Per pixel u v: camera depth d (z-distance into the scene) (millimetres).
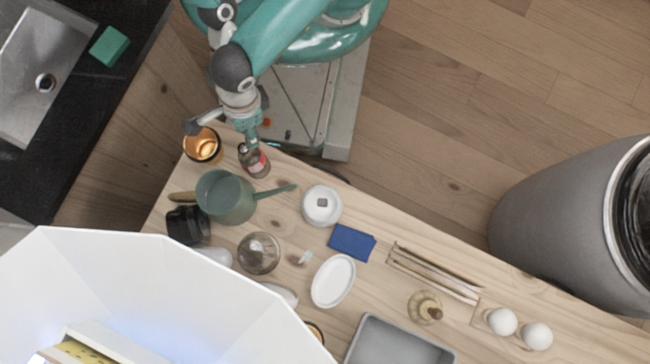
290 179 1212
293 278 1181
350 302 1174
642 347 1162
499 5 2209
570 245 1299
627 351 1161
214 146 1219
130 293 503
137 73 1284
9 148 1199
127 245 462
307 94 1921
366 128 2132
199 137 1169
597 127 2137
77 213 1329
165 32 1319
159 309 516
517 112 2144
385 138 2127
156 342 552
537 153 2121
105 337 477
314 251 1189
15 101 1414
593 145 2127
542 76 2166
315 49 1185
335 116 1976
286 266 1184
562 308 1174
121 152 1401
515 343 1151
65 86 1219
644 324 2029
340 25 1166
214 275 459
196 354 554
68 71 1426
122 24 1241
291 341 460
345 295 1148
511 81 2163
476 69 2169
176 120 1655
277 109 1913
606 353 1160
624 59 2178
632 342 1164
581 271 1292
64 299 493
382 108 2144
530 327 1058
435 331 1166
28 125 1405
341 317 1169
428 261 1114
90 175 1301
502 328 1043
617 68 2173
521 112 2145
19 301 474
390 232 1196
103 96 1216
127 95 1288
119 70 1225
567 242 1311
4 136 1296
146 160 1581
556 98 2153
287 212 1201
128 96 1295
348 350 1066
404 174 2107
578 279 1329
